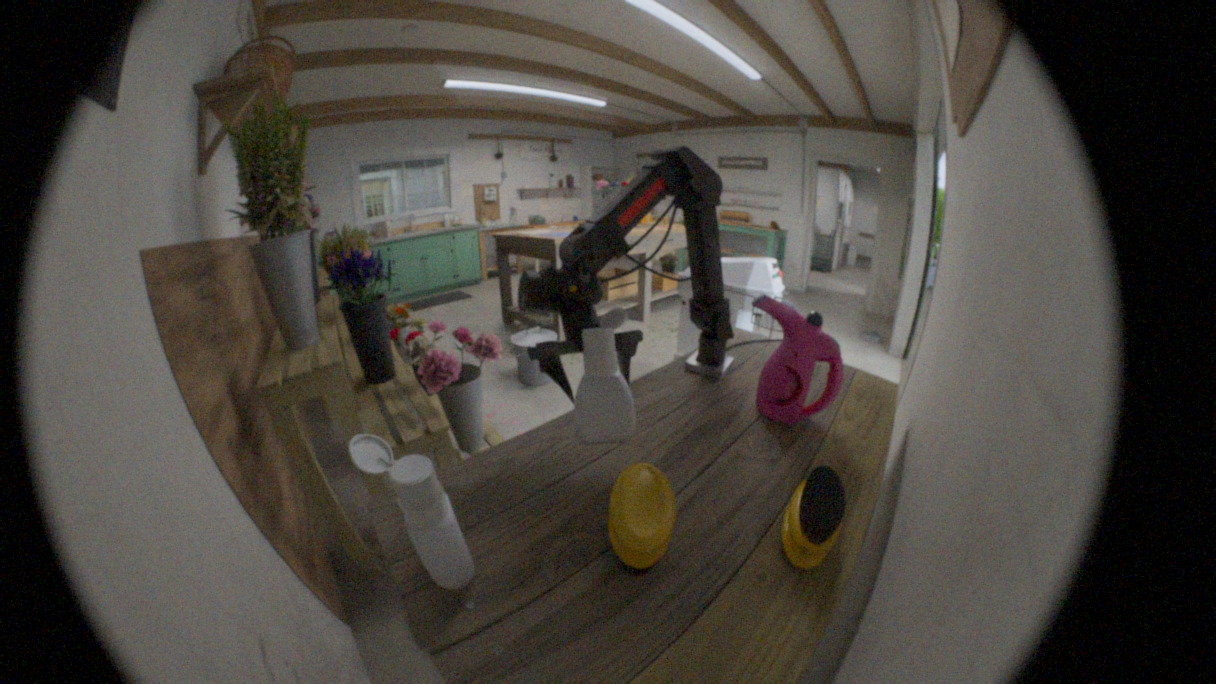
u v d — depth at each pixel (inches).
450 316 149.33
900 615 6.46
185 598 7.67
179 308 17.50
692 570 12.39
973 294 11.38
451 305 165.28
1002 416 5.50
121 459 7.07
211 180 25.93
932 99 40.56
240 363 32.32
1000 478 4.44
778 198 174.12
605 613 10.97
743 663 8.19
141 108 7.45
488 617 10.77
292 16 37.02
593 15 72.27
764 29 65.47
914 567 7.83
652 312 145.36
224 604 10.98
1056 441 2.22
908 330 91.51
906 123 95.96
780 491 15.74
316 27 49.51
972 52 5.01
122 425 7.89
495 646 9.65
